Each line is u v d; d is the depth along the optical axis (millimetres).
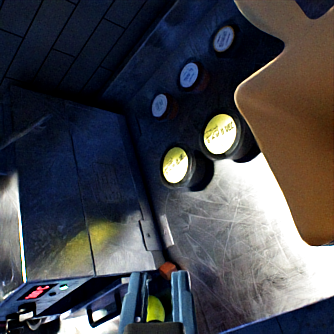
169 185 687
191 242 687
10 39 707
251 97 363
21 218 573
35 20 687
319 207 331
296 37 303
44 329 1104
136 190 786
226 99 668
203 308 643
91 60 813
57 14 689
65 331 1005
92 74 851
